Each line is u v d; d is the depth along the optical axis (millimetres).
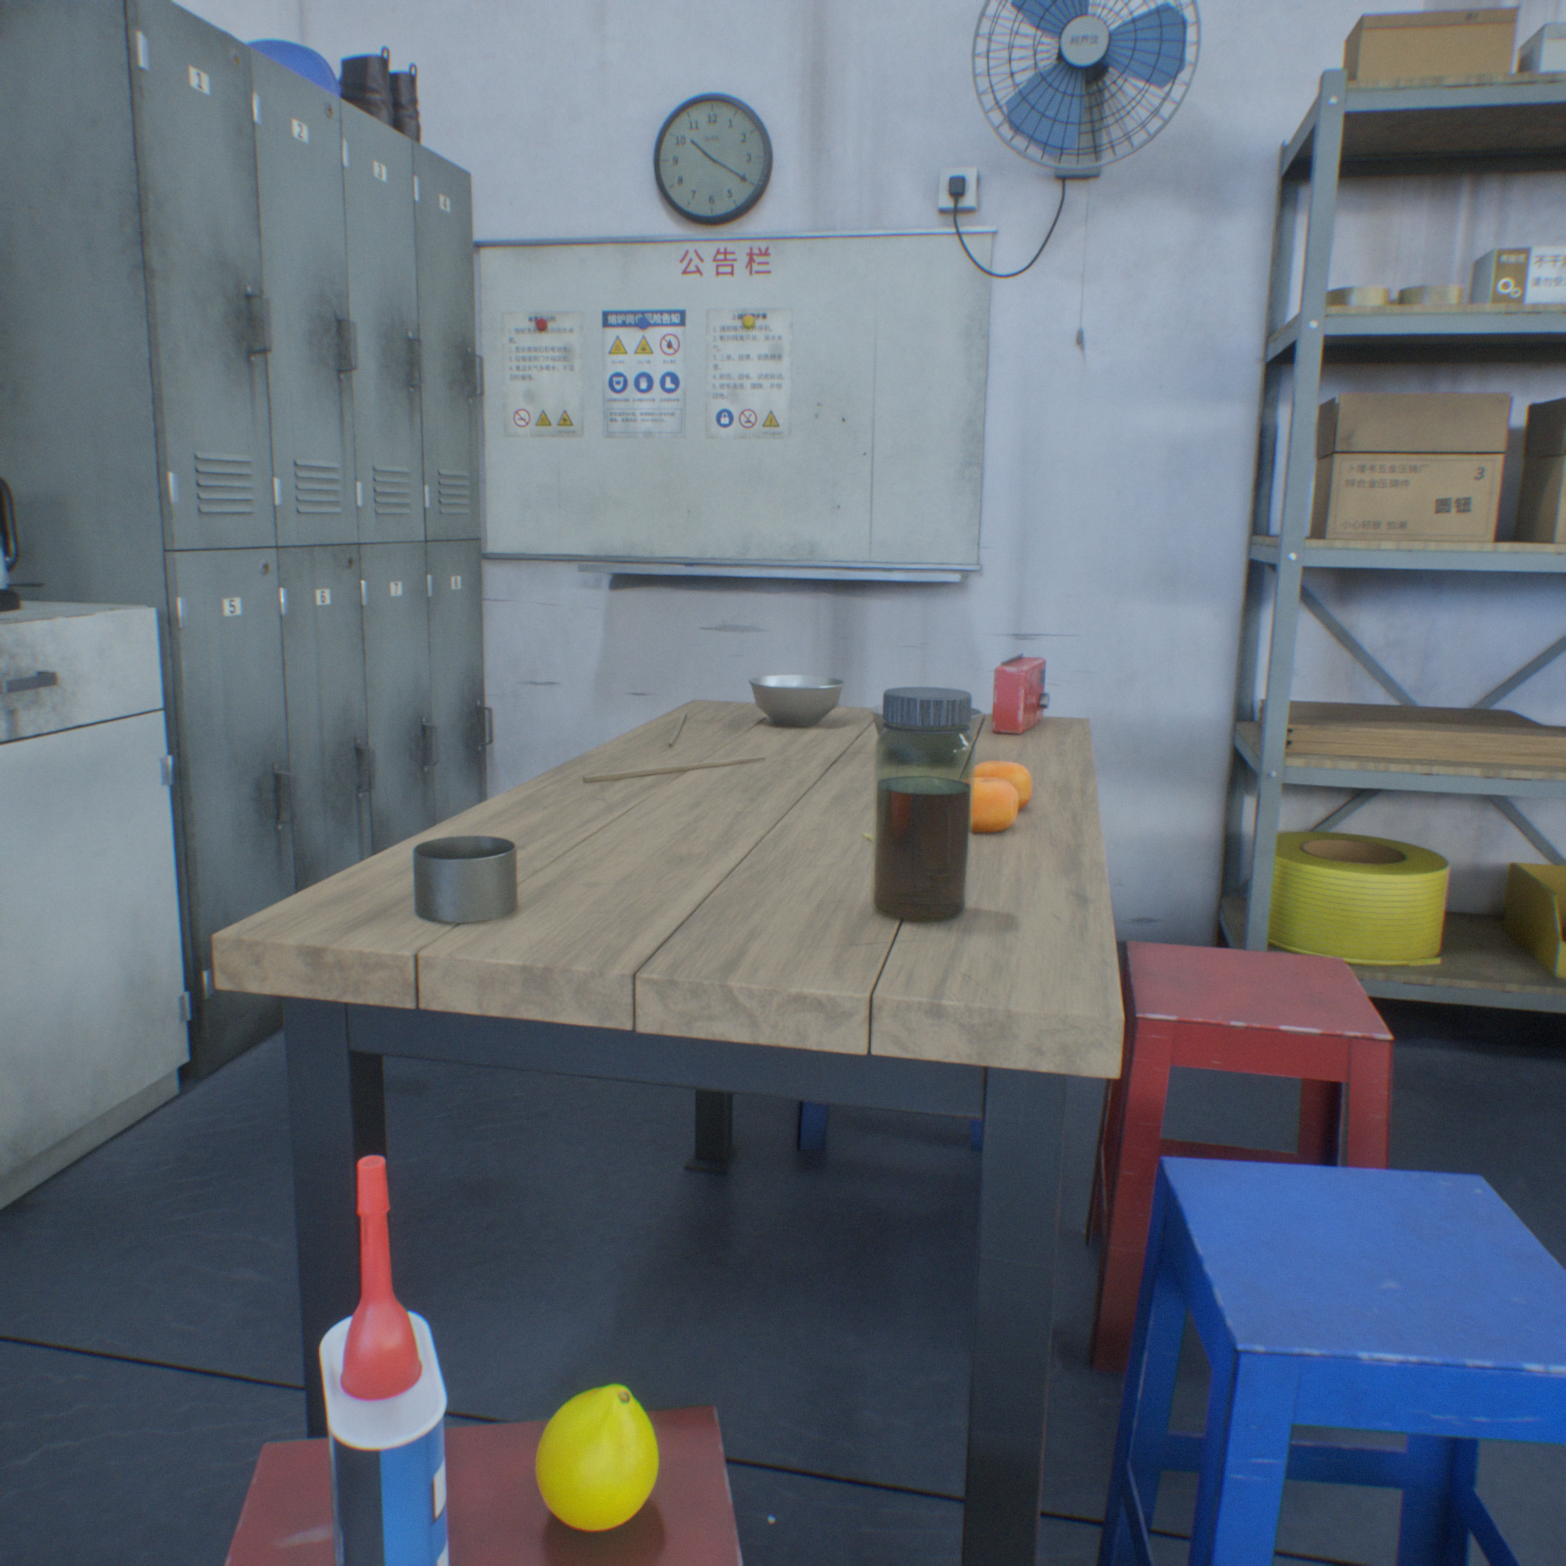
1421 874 2644
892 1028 806
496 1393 1552
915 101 2983
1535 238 2775
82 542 2227
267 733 2484
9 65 2096
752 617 3283
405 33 3199
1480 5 2720
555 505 3324
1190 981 1654
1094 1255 1862
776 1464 1443
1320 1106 1806
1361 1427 931
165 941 2229
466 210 3162
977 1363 869
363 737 2830
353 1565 594
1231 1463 940
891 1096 847
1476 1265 1032
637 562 3320
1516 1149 2197
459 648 3259
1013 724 1756
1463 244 2805
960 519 3118
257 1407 1521
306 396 2547
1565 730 2762
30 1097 1949
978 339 3035
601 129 3142
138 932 2161
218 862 2360
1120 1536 1298
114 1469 1420
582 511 3312
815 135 3042
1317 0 2780
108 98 2071
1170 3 2839
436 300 3040
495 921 935
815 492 3179
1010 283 3012
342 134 2618
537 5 3121
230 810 2385
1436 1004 2852
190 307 2200
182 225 2169
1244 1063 1530
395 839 2994
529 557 3357
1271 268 2861
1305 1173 1172
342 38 3234
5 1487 1392
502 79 3170
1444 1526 1261
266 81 2368
